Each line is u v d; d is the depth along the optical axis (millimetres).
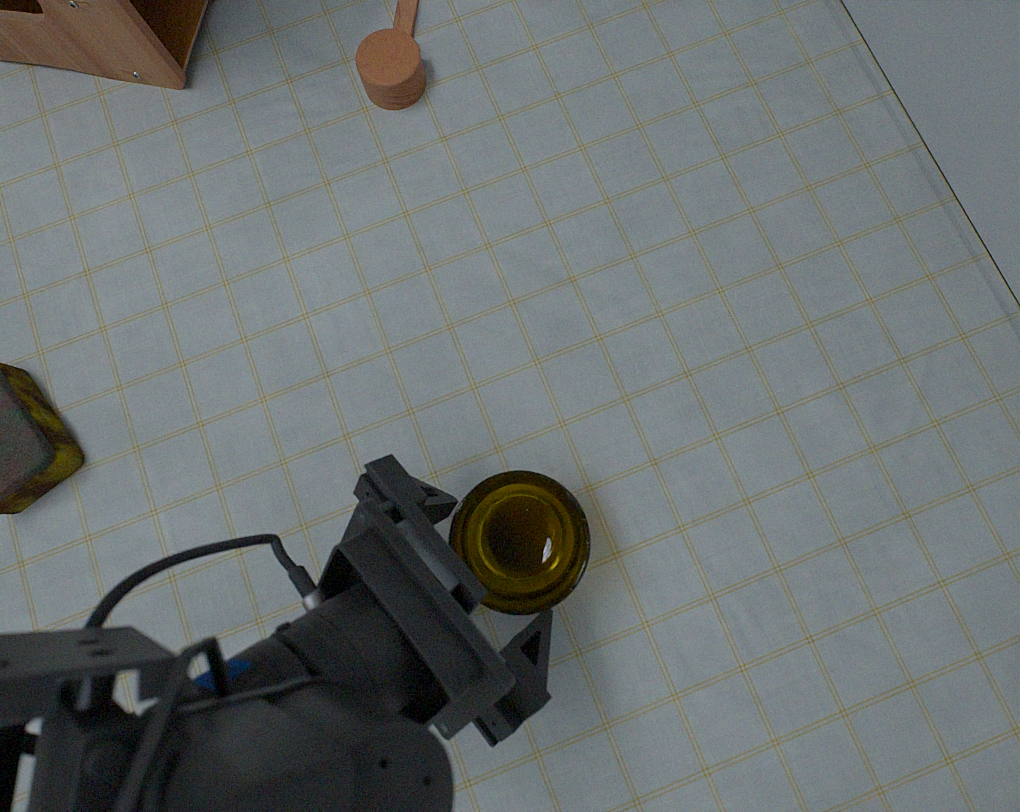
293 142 411
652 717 337
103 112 420
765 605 346
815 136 399
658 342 377
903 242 384
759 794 329
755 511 356
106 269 398
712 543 354
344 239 396
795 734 333
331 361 382
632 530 357
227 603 356
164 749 126
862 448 361
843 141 398
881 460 359
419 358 380
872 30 401
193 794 109
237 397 379
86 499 371
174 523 366
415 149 407
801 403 367
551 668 344
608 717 338
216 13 432
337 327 386
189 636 354
